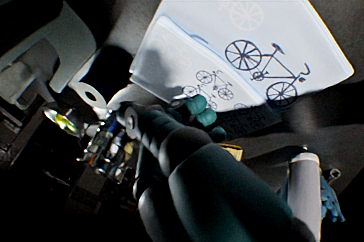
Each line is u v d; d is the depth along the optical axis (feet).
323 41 0.313
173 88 0.661
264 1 0.305
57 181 13.830
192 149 0.174
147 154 0.273
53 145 14.169
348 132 0.531
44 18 0.410
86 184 9.708
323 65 0.365
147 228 0.179
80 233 8.732
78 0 0.452
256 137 0.811
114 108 1.081
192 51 0.487
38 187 12.196
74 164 15.580
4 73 6.020
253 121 0.637
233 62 0.509
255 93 0.537
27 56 0.909
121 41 0.600
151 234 0.170
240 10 0.349
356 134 0.517
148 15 0.477
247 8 0.337
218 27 0.417
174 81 0.631
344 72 0.343
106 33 0.585
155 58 0.561
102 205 10.437
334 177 0.739
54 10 0.434
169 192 0.186
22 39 0.368
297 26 0.320
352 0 0.231
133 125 0.258
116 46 0.630
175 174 0.166
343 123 0.511
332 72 0.366
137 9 0.467
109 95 0.845
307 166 0.620
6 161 6.008
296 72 0.428
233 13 0.364
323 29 0.296
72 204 8.705
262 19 0.345
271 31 0.363
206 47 0.489
